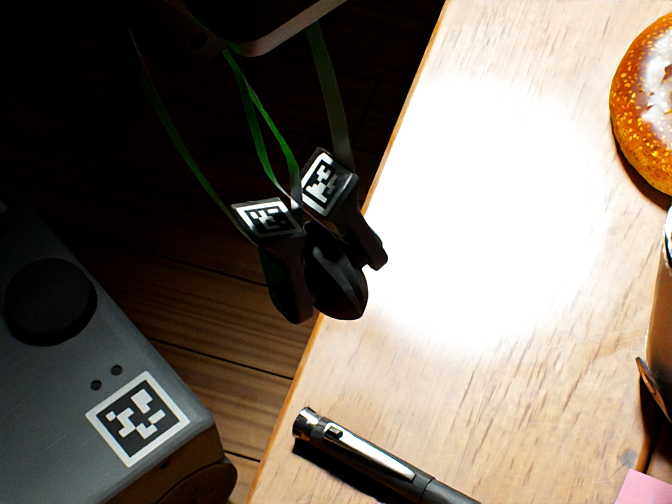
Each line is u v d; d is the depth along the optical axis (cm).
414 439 76.3
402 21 180.6
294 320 65.5
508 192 82.2
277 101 176.7
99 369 144.8
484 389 77.3
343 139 63.5
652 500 74.0
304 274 65.5
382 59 178.4
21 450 141.7
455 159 83.3
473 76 85.6
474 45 86.5
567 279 79.7
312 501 75.2
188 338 164.0
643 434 75.7
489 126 84.1
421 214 81.9
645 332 78.1
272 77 178.2
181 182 172.6
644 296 79.0
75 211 171.7
